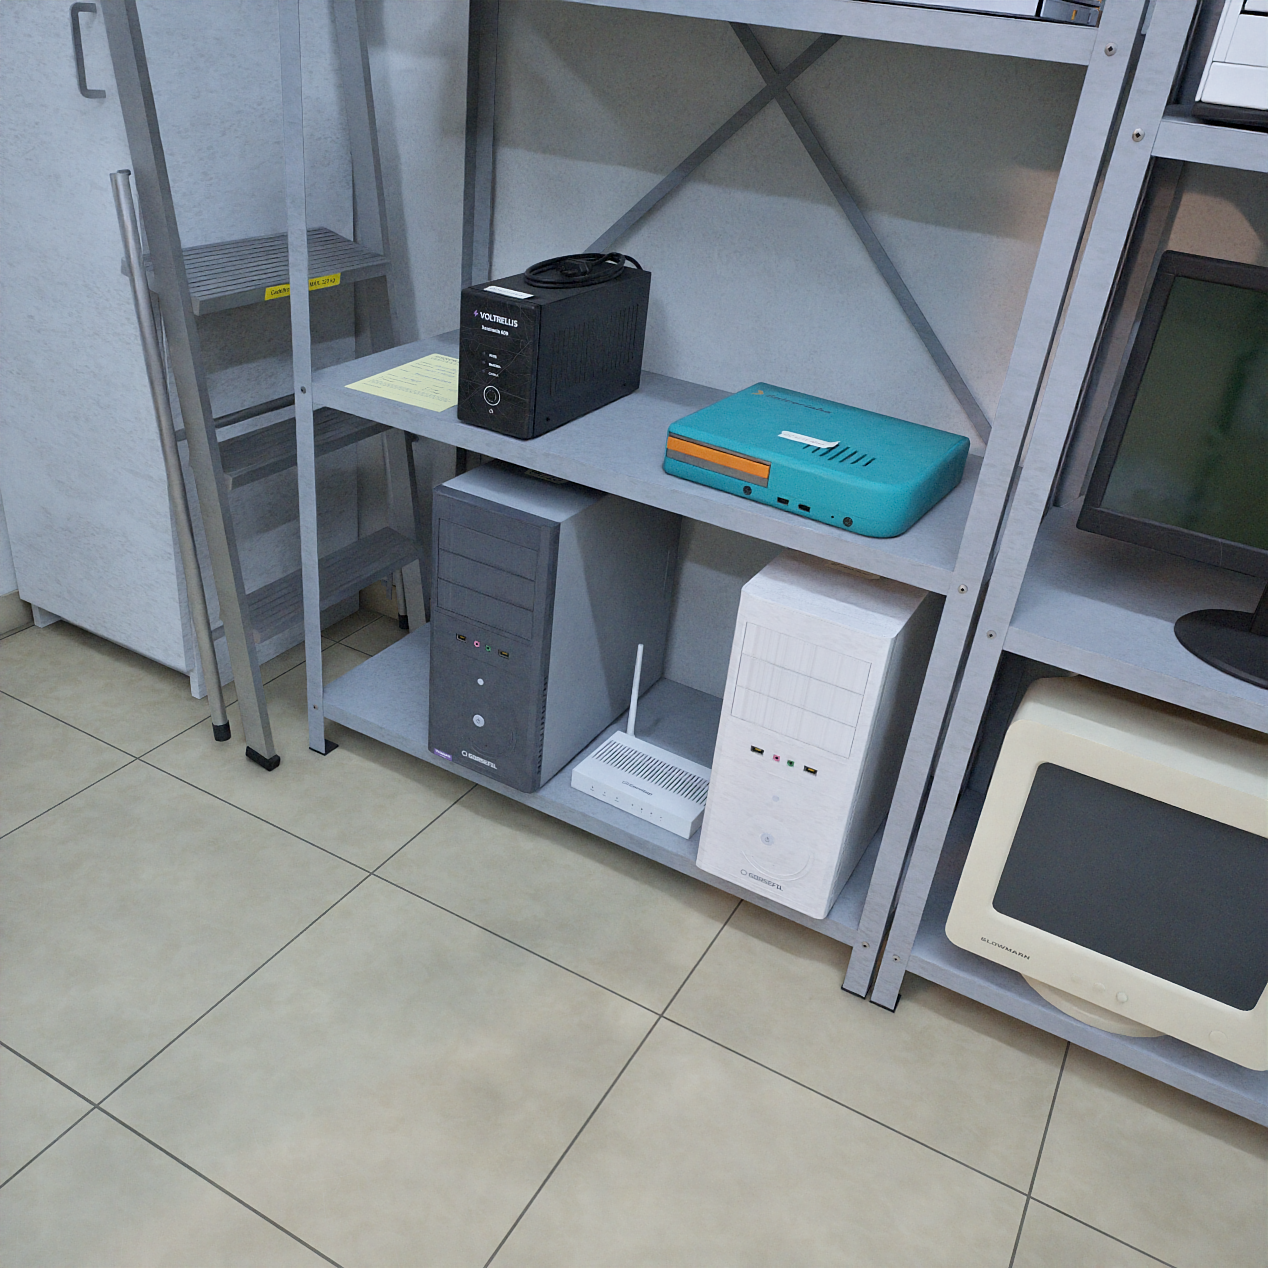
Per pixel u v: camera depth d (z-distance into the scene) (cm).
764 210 155.9
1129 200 98.2
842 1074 136.3
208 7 150.3
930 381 154.2
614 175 164.2
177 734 181.2
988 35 98.6
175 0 145.8
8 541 197.4
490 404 139.1
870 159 146.8
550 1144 124.1
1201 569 136.6
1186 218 132.8
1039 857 126.7
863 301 154.3
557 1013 140.0
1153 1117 135.4
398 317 192.4
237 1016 134.7
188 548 160.8
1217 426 109.4
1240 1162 131.1
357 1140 122.2
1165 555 139.3
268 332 177.9
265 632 167.4
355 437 177.1
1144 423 112.3
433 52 170.3
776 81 146.1
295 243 143.1
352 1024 135.4
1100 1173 128.0
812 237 154.2
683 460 132.5
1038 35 96.8
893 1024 143.9
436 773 179.2
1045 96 134.8
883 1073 137.1
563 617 149.9
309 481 158.2
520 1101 128.5
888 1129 130.2
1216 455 110.4
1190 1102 137.9
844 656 126.3
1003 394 109.4
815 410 141.7
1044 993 136.4
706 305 165.3
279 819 166.0
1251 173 128.2
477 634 151.4
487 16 161.7
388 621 218.9
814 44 142.2
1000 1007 137.7
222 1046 130.9
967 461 149.9
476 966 145.3
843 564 138.3
